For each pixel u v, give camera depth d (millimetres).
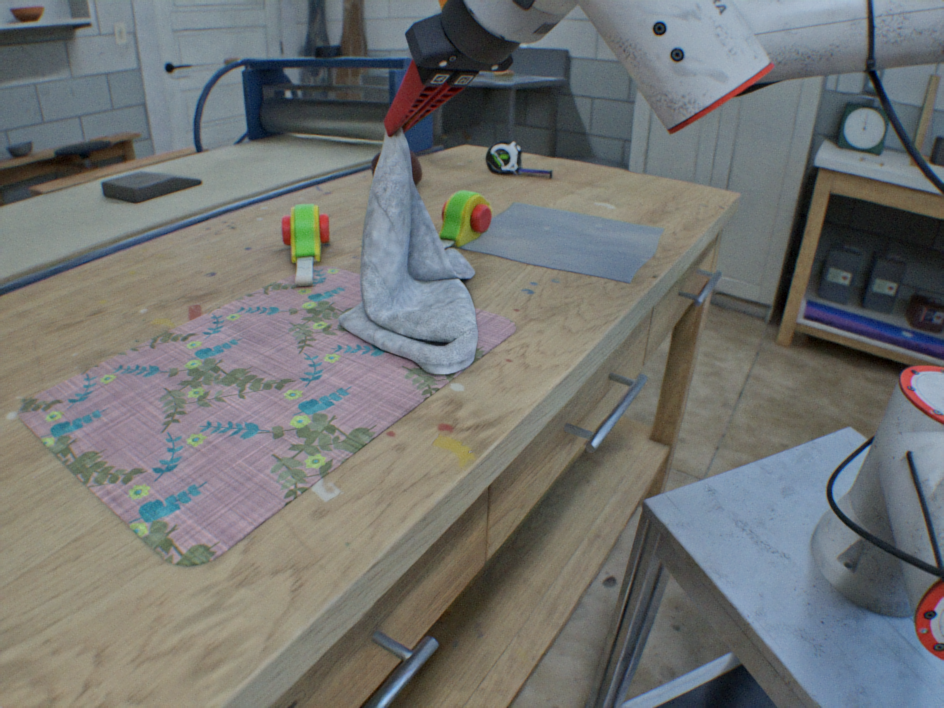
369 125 1389
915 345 2147
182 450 430
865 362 2302
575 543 1183
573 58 3005
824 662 472
